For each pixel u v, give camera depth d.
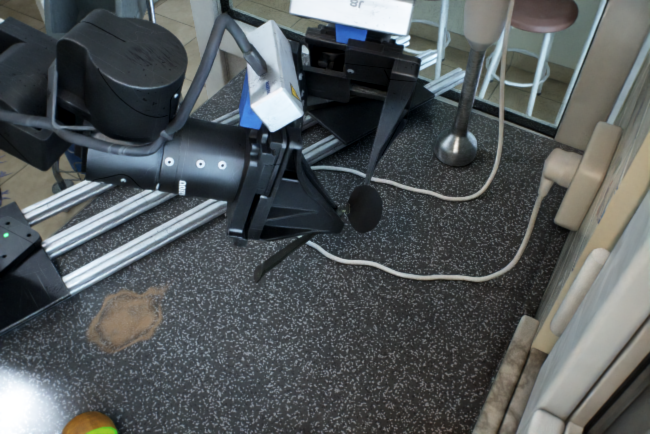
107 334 0.721
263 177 0.420
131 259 0.786
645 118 0.393
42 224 1.998
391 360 0.702
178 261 0.795
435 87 1.016
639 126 0.414
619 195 0.376
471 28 0.751
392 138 0.550
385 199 0.872
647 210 0.283
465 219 0.848
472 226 0.839
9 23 0.406
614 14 0.879
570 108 1.019
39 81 0.391
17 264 0.757
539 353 0.523
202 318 0.737
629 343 0.298
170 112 0.370
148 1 1.860
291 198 0.463
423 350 0.711
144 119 0.358
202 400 0.668
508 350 0.527
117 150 0.368
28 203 2.060
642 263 0.258
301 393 0.674
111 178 0.404
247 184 0.412
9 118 0.356
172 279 0.776
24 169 2.169
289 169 0.441
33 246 0.770
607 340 0.302
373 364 0.699
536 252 0.810
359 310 0.747
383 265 0.793
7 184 2.119
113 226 0.829
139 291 0.763
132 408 0.661
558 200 0.873
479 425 0.481
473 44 0.772
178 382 0.682
